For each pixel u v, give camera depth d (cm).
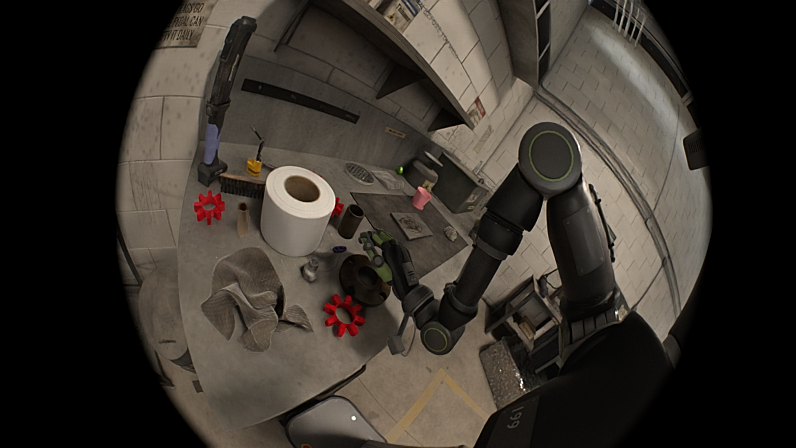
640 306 95.4
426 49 68.2
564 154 16.9
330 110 58.6
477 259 25.3
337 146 72.6
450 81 93.1
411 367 112.6
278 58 35.3
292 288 28.0
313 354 21.9
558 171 17.4
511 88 143.9
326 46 43.3
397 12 37.2
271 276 25.8
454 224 107.9
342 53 48.9
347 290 34.7
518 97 168.5
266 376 14.1
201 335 9.7
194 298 11.9
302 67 43.2
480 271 24.7
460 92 105.6
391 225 65.0
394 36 37.7
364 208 62.1
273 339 19.2
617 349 6.3
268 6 20.3
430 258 64.7
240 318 17.2
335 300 30.3
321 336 25.2
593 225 15.0
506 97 150.2
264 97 38.3
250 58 26.7
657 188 87.4
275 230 28.2
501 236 22.3
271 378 14.5
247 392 10.1
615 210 139.0
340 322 27.6
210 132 19.9
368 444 39.4
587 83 143.0
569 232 16.9
